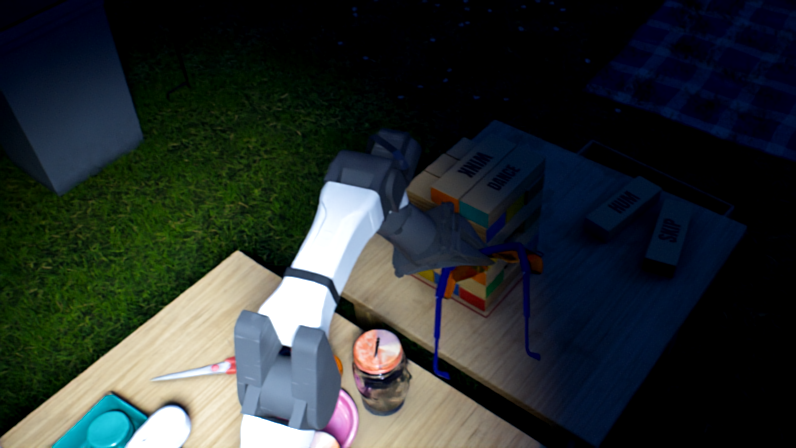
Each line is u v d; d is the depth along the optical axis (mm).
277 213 2263
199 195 2341
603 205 1574
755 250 2081
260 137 2529
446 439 1057
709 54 2744
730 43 2782
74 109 2268
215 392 1127
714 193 2204
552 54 2791
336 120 2575
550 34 2848
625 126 2467
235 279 1282
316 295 775
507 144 1386
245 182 2373
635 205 1570
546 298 1455
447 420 1077
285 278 792
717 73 2662
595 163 1722
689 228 1567
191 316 1231
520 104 2579
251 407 782
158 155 2487
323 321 775
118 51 2947
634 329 1395
